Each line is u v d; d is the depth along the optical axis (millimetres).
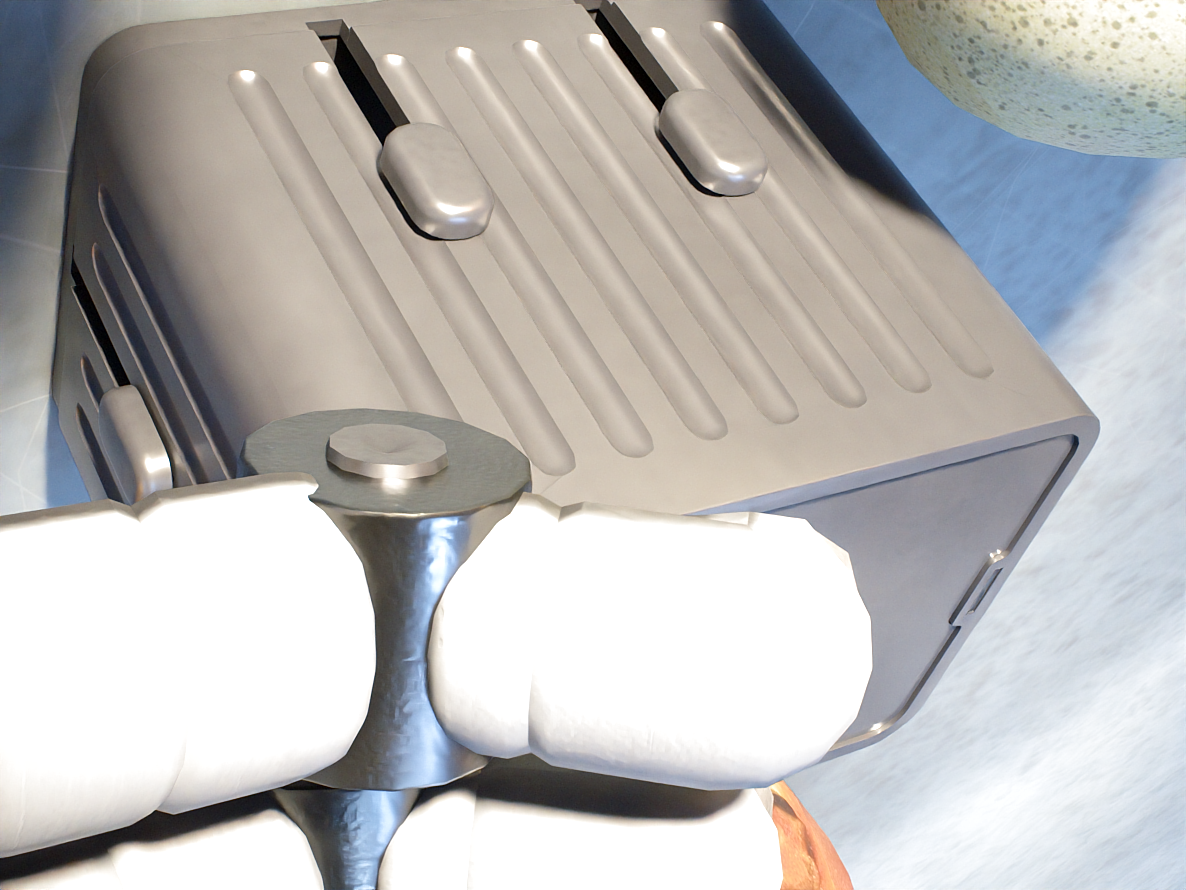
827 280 147
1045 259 238
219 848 80
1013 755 378
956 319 148
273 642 70
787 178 153
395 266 135
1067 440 147
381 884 84
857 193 155
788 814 288
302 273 132
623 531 75
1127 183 233
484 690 74
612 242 143
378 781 76
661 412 132
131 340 147
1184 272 258
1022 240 232
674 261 144
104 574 67
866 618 77
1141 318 262
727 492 129
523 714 75
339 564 72
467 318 134
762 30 166
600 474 127
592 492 126
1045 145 218
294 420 81
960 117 206
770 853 85
